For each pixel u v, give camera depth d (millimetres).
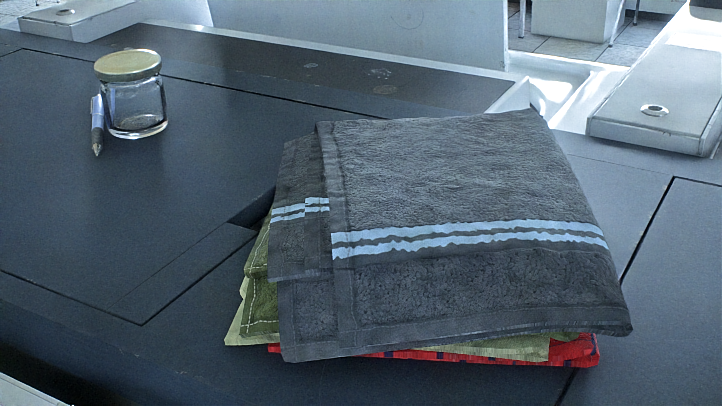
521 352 436
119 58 720
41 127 756
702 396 422
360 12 1068
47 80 865
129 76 694
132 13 1097
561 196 488
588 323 424
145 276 536
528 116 581
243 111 772
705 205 593
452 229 456
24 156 702
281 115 761
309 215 481
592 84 1340
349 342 435
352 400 429
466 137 559
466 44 1018
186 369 454
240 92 815
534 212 470
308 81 885
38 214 613
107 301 513
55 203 627
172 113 774
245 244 569
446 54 1042
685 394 424
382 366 452
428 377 443
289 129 733
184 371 453
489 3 968
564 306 428
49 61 918
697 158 658
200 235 579
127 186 648
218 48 992
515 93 855
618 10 4176
